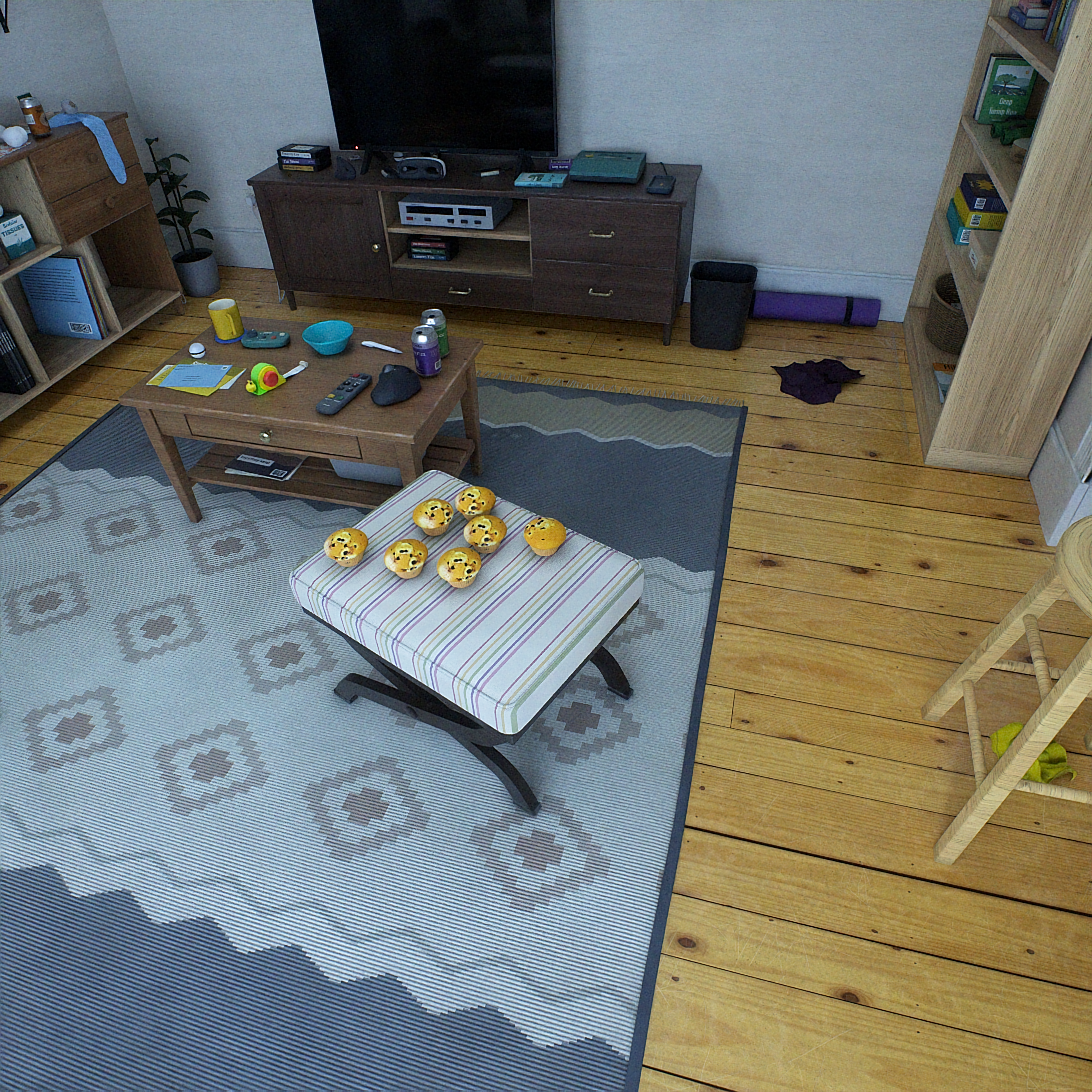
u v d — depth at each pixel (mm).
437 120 2852
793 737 1656
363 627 1409
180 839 1520
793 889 1410
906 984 1280
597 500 2285
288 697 1778
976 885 1399
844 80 2622
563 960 1328
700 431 2537
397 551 1445
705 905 1395
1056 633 1843
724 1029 1242
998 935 1331
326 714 1739
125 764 1655
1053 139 1735
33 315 3017
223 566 2125
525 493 2319
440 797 1573
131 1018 1276
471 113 2803
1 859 1497
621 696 1741
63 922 1400
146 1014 1280
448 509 1546
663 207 2628
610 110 2891
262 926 1388
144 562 2148
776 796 1553
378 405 1890
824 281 3072
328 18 2715
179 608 2007
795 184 2884
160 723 1735
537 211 2757
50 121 2756
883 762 1601
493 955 1339
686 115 2832
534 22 2553
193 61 3189
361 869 1464
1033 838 1461
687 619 1917
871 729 1663
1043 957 1299
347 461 2108
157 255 3228
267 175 3021
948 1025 1230
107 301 2953
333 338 2153
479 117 2805
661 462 2415
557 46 2796
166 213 3355
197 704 1772
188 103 3318
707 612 1936
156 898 1432
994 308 2015
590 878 1436
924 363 2654
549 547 1470
